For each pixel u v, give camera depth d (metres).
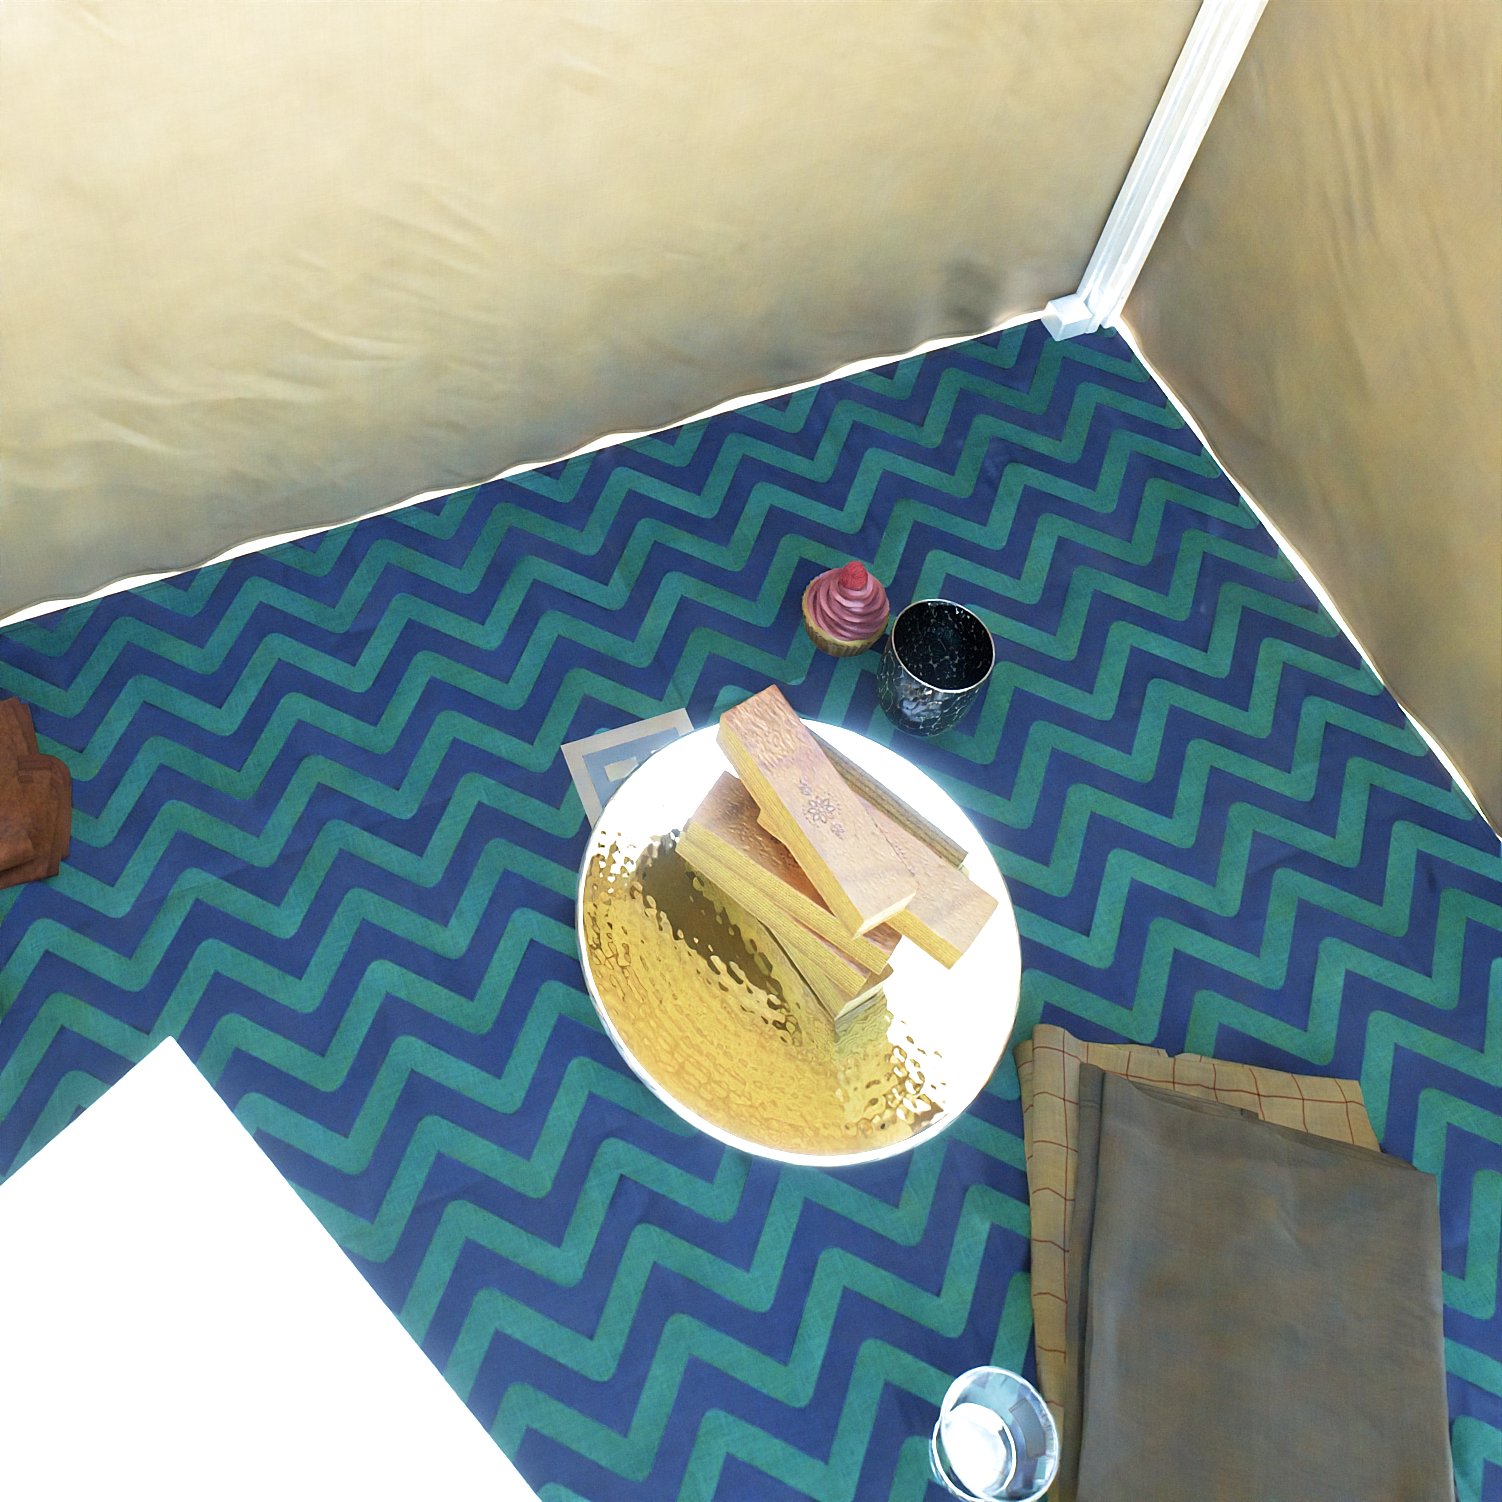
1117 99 1.399
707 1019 1.188
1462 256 1.201
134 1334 1.051
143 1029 1.180
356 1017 1.189
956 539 1.446
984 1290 1.096
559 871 1.258
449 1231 1.108
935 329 1.565
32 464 1.245
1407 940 1.245
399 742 1.317
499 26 1.094
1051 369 1.562
